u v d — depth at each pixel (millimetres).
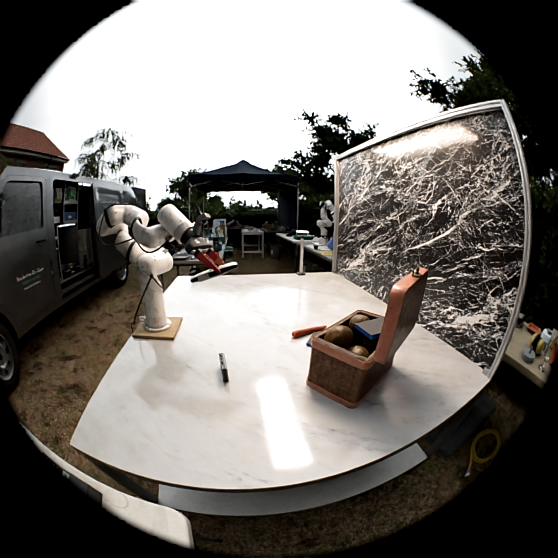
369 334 512
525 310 680
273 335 885
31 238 1125
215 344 799
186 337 830
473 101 3366
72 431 573
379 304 1177
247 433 404
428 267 845
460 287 646
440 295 763
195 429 396
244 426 427
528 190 241
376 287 1289
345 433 389
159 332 817
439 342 709
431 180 764
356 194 1474
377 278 1278
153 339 781
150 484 503
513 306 359
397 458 564
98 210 2534
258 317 1049
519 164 248
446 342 691
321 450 346
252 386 581
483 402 760
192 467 279
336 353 497
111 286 3513
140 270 763
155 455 283
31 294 1115
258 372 649
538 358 247
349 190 1569
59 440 403
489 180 437
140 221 733
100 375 1277
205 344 793
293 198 6771
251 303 1218
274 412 479
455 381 456
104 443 250
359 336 622
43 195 1273
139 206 4546
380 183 1175
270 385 588
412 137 815
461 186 593
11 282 780
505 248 409
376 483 455
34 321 1113
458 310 647
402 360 649
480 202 509
